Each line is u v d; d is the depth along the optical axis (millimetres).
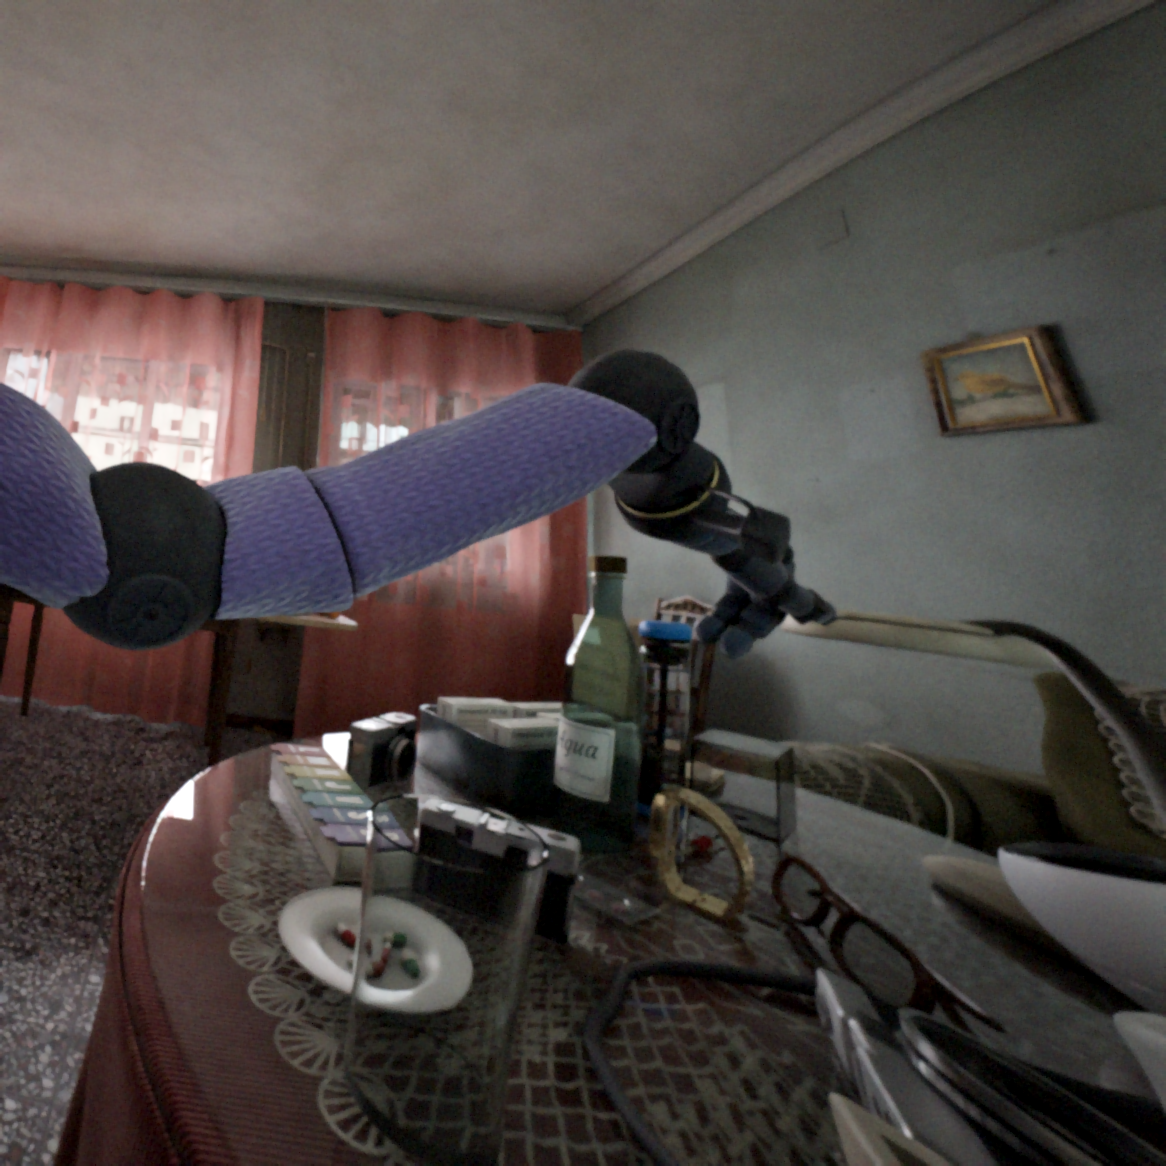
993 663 1135
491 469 262
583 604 2752
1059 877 291
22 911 1244
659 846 344
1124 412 1023
